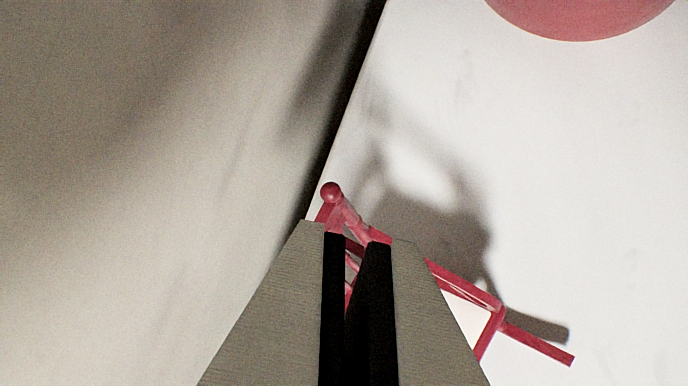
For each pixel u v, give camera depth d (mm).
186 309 273
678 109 284
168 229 243
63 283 199
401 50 306
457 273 285
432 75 302
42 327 196
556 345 274
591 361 272
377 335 63
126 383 248
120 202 213
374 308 66
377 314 65
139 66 201
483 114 295
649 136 284
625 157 284
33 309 191
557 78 294
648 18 287
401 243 73
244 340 58
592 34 287
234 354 56
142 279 237
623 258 277
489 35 301
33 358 197
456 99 298
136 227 225
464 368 61
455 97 299
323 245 70
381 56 307
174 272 256
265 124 289
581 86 291
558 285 278
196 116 238
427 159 295
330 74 339
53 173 182
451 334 64
